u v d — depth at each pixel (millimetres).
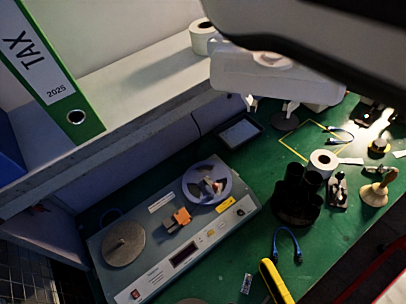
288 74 326
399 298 608
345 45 100
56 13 545
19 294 673
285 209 802
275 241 744
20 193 454
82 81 634
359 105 1058
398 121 951
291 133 1009
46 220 680
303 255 709
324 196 815
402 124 958
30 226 585
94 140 483
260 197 844
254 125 1059
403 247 1206
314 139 973
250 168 927
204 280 703
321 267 683
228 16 148
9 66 335
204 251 722
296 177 732
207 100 612
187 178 823
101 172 846
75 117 508
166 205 792
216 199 758
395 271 1314
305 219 772
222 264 723
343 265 1365
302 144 965
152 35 711
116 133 503
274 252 716
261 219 794
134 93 566
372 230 1461
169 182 937
